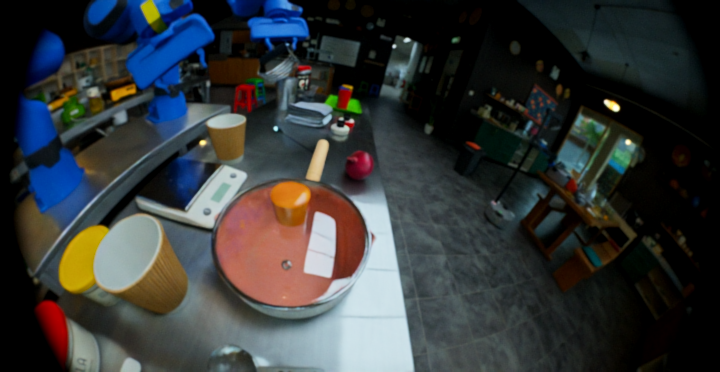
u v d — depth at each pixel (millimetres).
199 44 233
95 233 83
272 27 434
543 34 2400
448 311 950
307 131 677
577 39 1843
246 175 393
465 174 2732
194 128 497
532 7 1972
